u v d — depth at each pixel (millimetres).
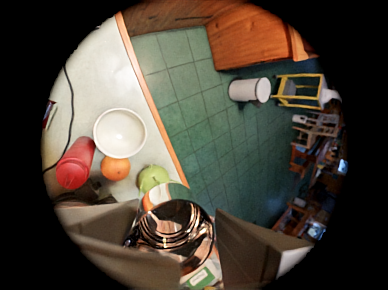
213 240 101
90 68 287
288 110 2712
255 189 2835
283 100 2076
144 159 430
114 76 322
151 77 1171
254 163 2502
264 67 1938
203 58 1380
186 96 1404
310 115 3607
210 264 747
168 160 478
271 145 2679
